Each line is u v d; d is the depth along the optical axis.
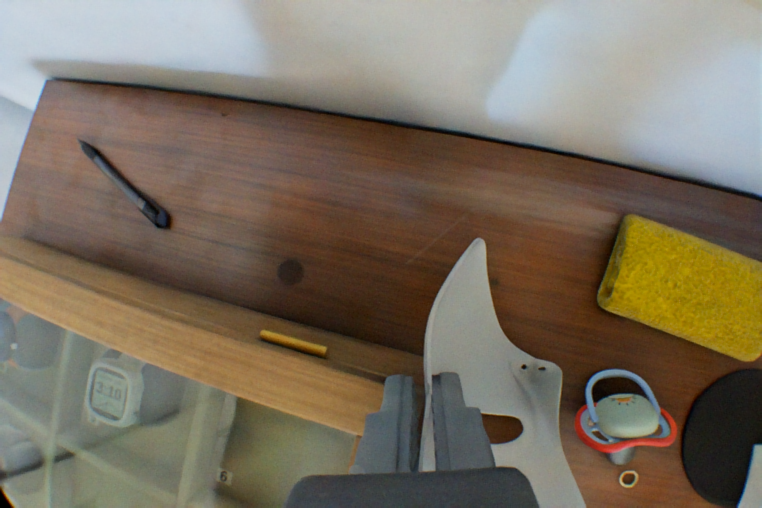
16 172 0.347
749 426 0.228
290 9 0.188
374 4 0.172
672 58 0.153
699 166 0.239
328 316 0.282
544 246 0.267
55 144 0.342
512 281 0.267
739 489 0.222
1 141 0.491
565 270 0.263
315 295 0.286
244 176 0.306
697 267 0.230
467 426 0.116
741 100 0.162
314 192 0.296
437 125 0.287
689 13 0.126
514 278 0.267
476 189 0.279
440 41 0.188
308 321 0.284
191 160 0.316
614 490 0.239
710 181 0.255
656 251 0.234
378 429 0.119
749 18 0.115
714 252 0.229
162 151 0.321
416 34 0.187
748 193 0.253
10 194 0.345
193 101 0.323
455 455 0.101
